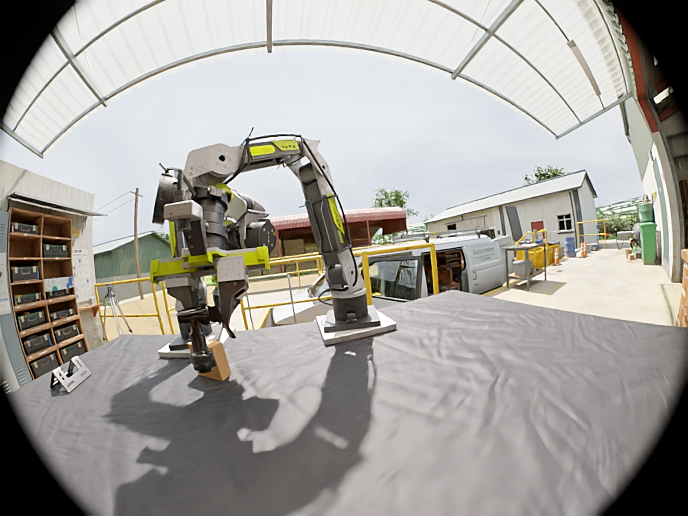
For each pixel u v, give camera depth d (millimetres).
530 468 59
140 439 100
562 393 117
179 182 172
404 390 247
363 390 263
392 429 177
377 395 247
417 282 2120
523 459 73
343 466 132
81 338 975
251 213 414
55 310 717
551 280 2765
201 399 226
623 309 793
